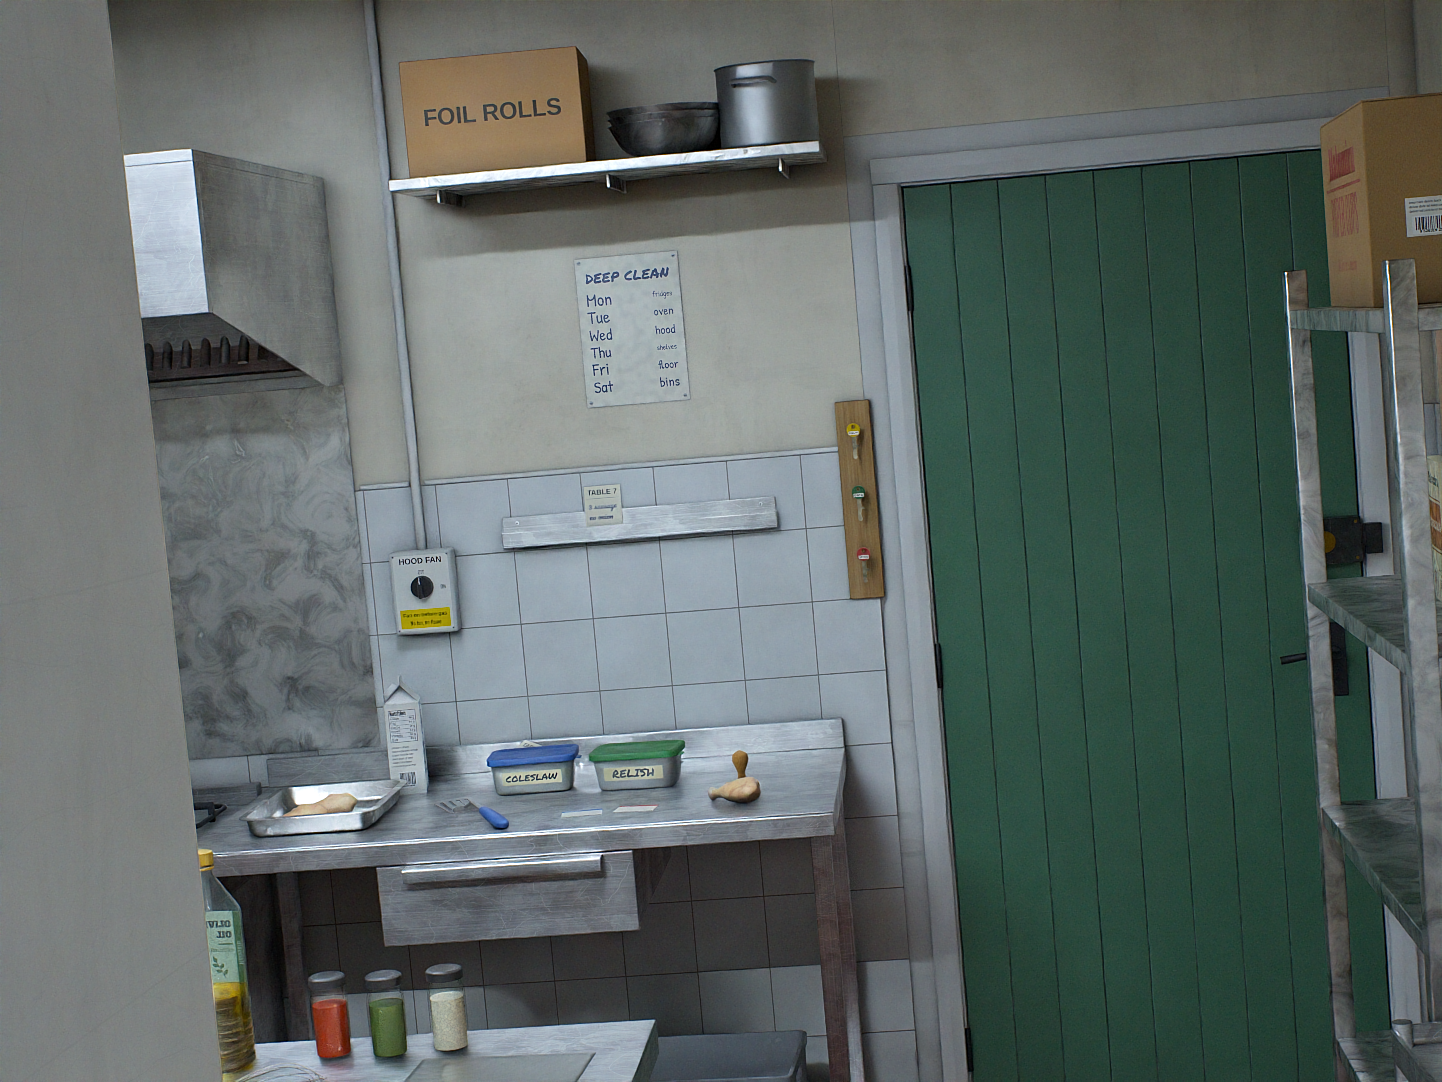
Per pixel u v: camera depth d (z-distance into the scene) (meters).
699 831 4.373
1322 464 4.871
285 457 5.028
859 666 4.977
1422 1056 2.871
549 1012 5.102
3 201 0.434
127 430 0.491
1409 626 2.949
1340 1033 3.836
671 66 4.897
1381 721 4.897
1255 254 4.842
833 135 4.884
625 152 4.921
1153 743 4.953
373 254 4.984
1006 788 4.987
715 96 4.895
